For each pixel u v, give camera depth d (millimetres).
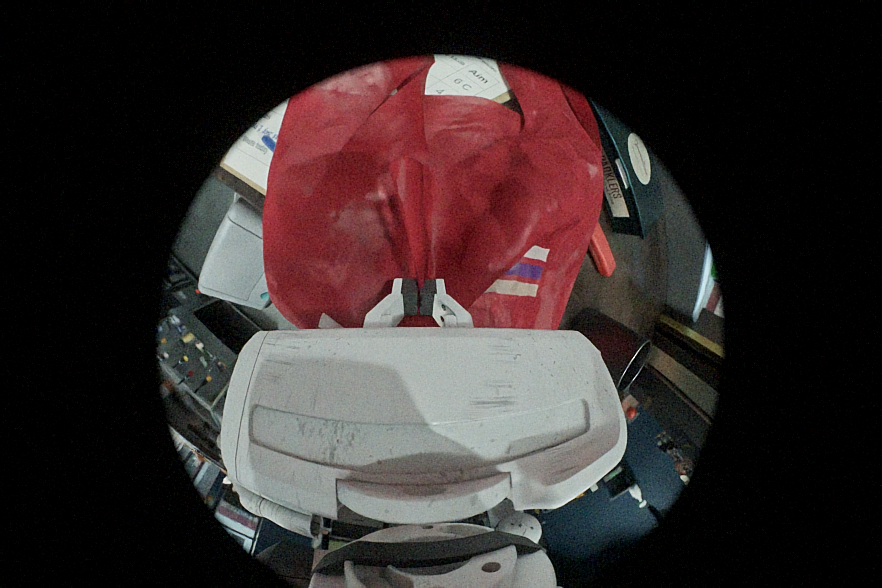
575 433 51
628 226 100
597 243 121
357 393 52
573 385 61
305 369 53
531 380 61
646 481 596
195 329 365
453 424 52
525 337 72
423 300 99
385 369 58
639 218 78
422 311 107
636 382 287
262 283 358
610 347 130
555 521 1235
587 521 889
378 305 85
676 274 141
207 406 335
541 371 63
